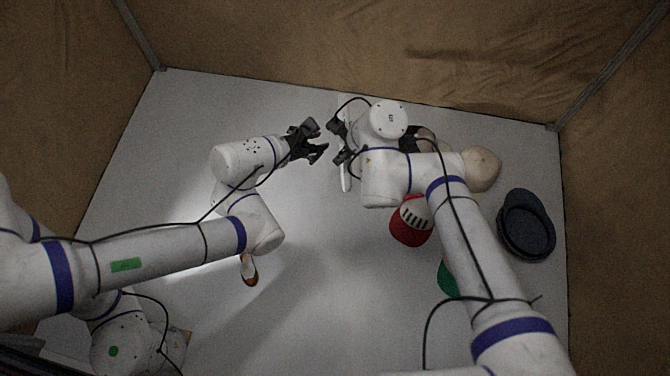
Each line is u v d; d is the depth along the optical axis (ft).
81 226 4.654
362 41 4.587
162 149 5.136
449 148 5.013
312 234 4.608
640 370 2.881
